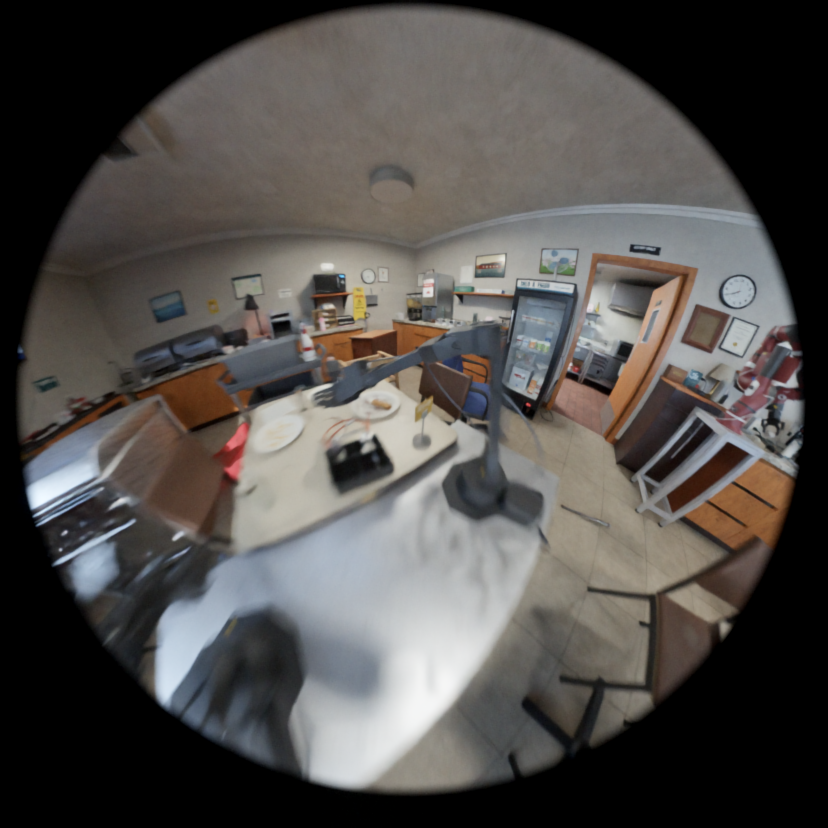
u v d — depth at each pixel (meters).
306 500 0.338
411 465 0.459
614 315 2.088
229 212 0.739
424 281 2.459
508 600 0.177
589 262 0.963
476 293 2.081
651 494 0.634
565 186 0.589
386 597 0.202
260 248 1.409
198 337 1.159
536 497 0.326
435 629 0.151
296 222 1.398
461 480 0.390
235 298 1.516
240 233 1.126
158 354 0.844
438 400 0.991
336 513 0.329
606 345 2.445
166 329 0.983
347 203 1.253
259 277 1.601
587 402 2.143
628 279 1.425
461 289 2.301
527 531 0.295
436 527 0.336
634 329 1.817
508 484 0.373
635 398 0.977
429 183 0.988
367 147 0.544
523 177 0.677
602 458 1.127
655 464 0.673
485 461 0.329
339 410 0.691
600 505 0.753
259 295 1.726
